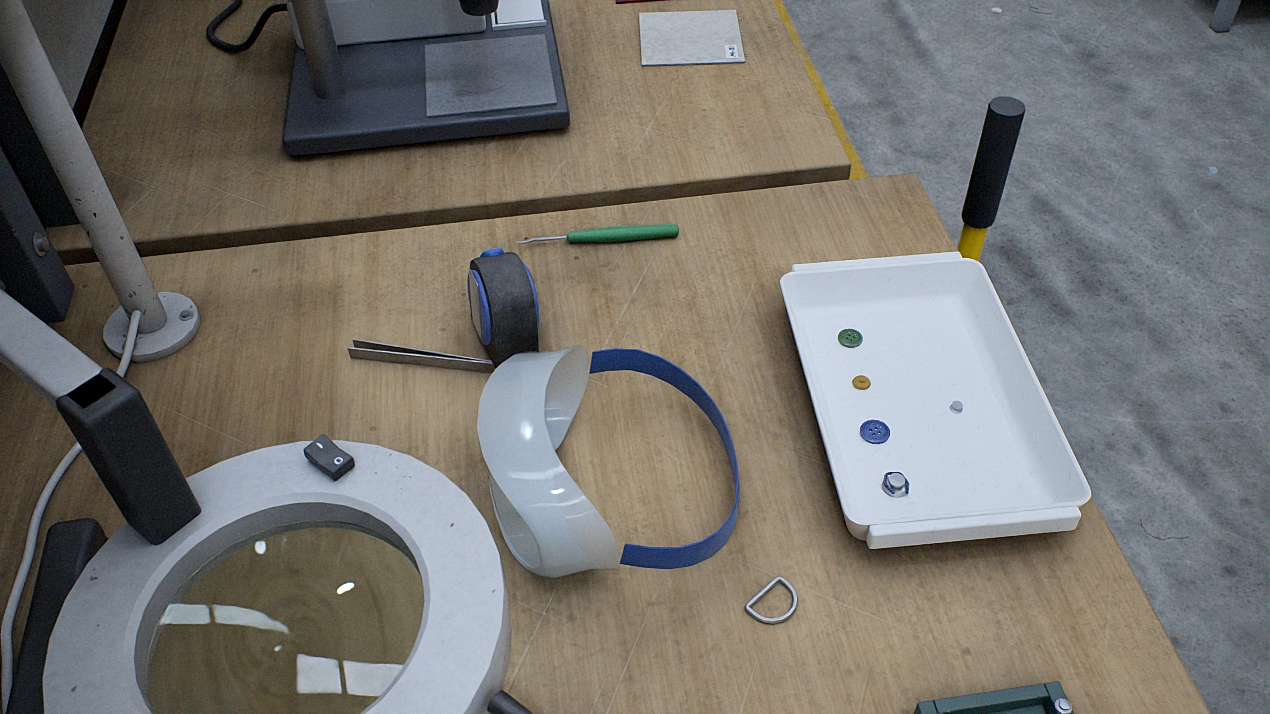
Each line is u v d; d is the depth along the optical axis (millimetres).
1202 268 2168
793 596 640
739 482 702
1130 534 1736
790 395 753
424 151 962
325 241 879
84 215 718
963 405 739
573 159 949
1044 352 2017
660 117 991
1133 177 2376
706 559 662
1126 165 2407
